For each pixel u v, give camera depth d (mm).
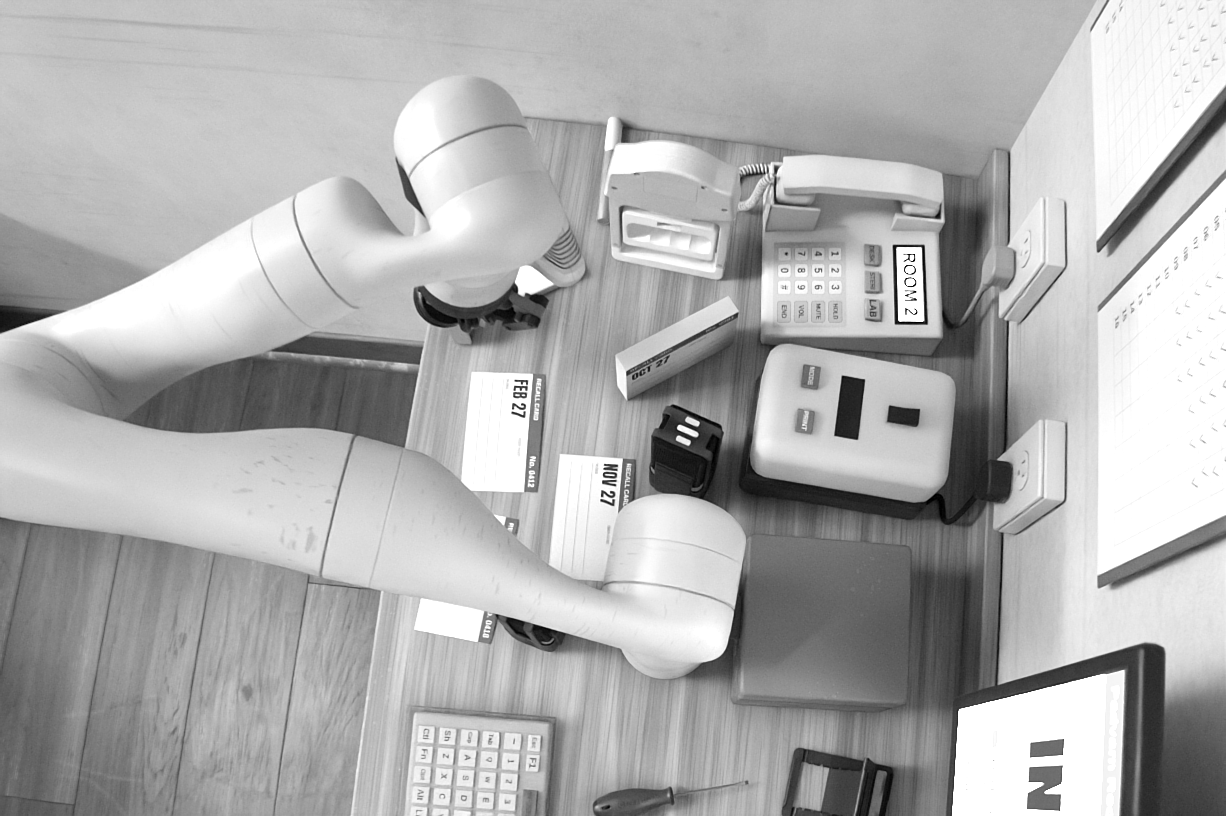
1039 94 948
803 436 883
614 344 1013
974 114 991
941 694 988
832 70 946
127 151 1138
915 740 977
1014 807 598
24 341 520
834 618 883
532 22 906
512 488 975
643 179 867
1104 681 494
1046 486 810
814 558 890
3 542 1626
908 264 1013
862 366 901
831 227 1027
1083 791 503
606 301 1020
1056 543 825
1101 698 495
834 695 871
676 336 941
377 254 491
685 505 652
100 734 1592
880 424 893
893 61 925
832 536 1003
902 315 1004
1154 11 667
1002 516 894
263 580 1670
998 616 946
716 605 655
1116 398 696
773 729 964
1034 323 926
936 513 1020
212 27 921
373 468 573
